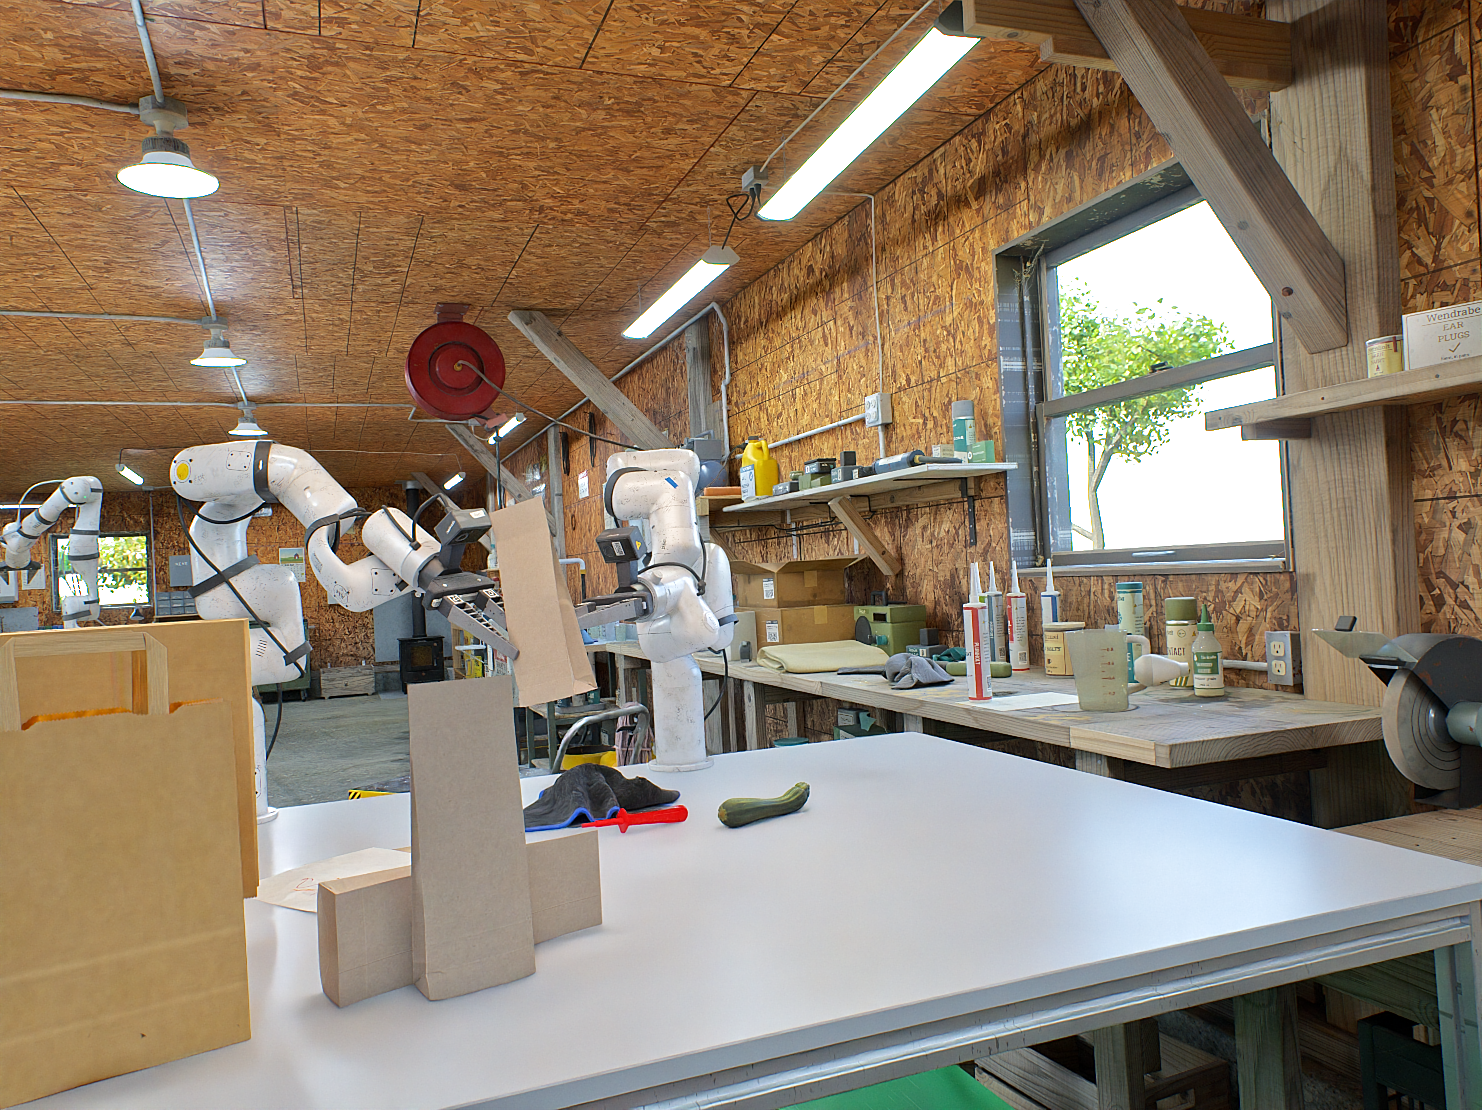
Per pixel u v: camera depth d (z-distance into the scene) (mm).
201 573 1777
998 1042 953
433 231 3984
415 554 1589
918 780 1823
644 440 5381
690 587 1796
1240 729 1848
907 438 3691
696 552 1856
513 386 7202
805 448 4465
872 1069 908
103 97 2820
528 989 987
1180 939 1027
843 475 3639
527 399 7749
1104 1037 1985
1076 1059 2590
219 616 1783
